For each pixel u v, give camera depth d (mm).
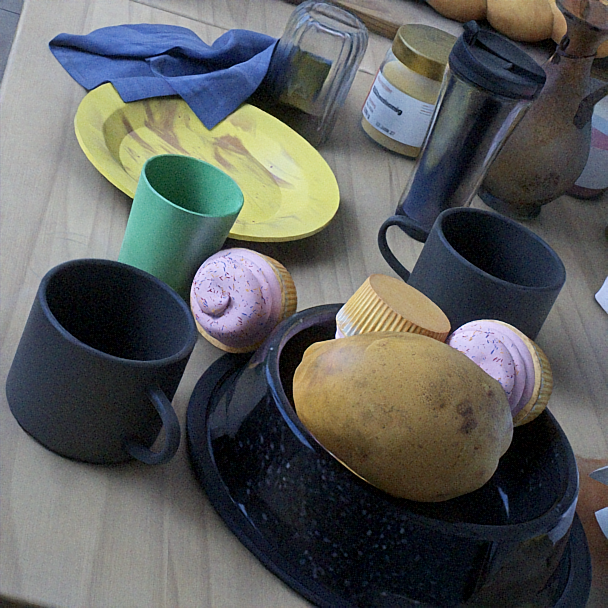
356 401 794
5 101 1167
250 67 1254
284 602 815
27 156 1109
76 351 828
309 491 835
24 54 1240
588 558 914
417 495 811
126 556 808
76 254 1024
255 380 889
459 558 821
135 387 835
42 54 1250
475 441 804
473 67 1112
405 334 825
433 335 908
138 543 818
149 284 902
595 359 1114
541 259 1086
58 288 890
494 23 1525
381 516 819
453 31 1514
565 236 1259
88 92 1219
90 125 1134
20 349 868
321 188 1160
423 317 918
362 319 916
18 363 867
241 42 1301
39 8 1320
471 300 1032
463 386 806
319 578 829
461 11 1520
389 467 798
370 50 1459
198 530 840
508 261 1106
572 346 1119
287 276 968
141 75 1261
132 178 1094
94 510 828
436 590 824
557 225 1272
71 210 1067
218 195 1002
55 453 856
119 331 919
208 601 799
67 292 899
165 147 1172
